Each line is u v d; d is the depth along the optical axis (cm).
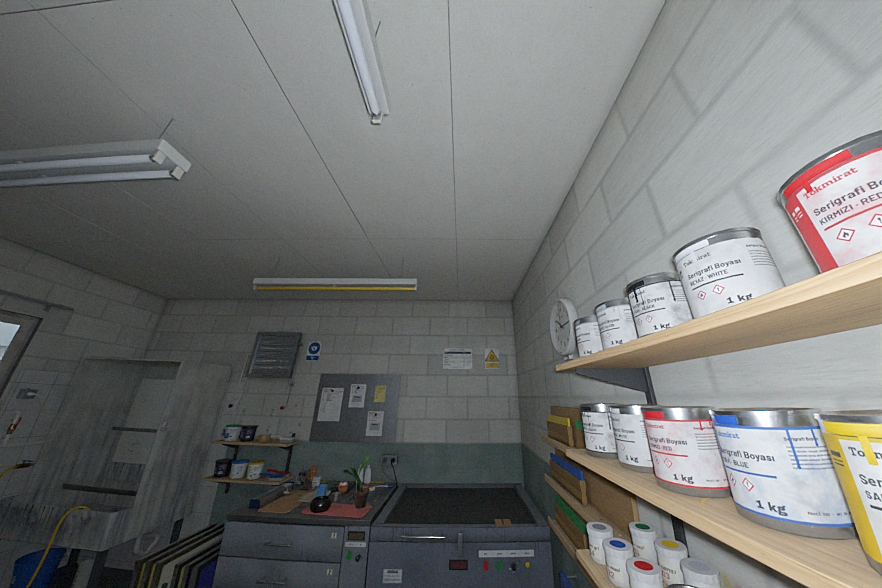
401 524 139.0
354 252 188.7
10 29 63.7
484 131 101.5
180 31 68.8
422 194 134.2
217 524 203.9
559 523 123.8
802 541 23.2
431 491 196.5
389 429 233.5
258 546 140.5
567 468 118.1
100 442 211.4
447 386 249.8
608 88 85.6
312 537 143.0
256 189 129.1
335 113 94.2
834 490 24.1
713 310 34.3
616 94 87.4
